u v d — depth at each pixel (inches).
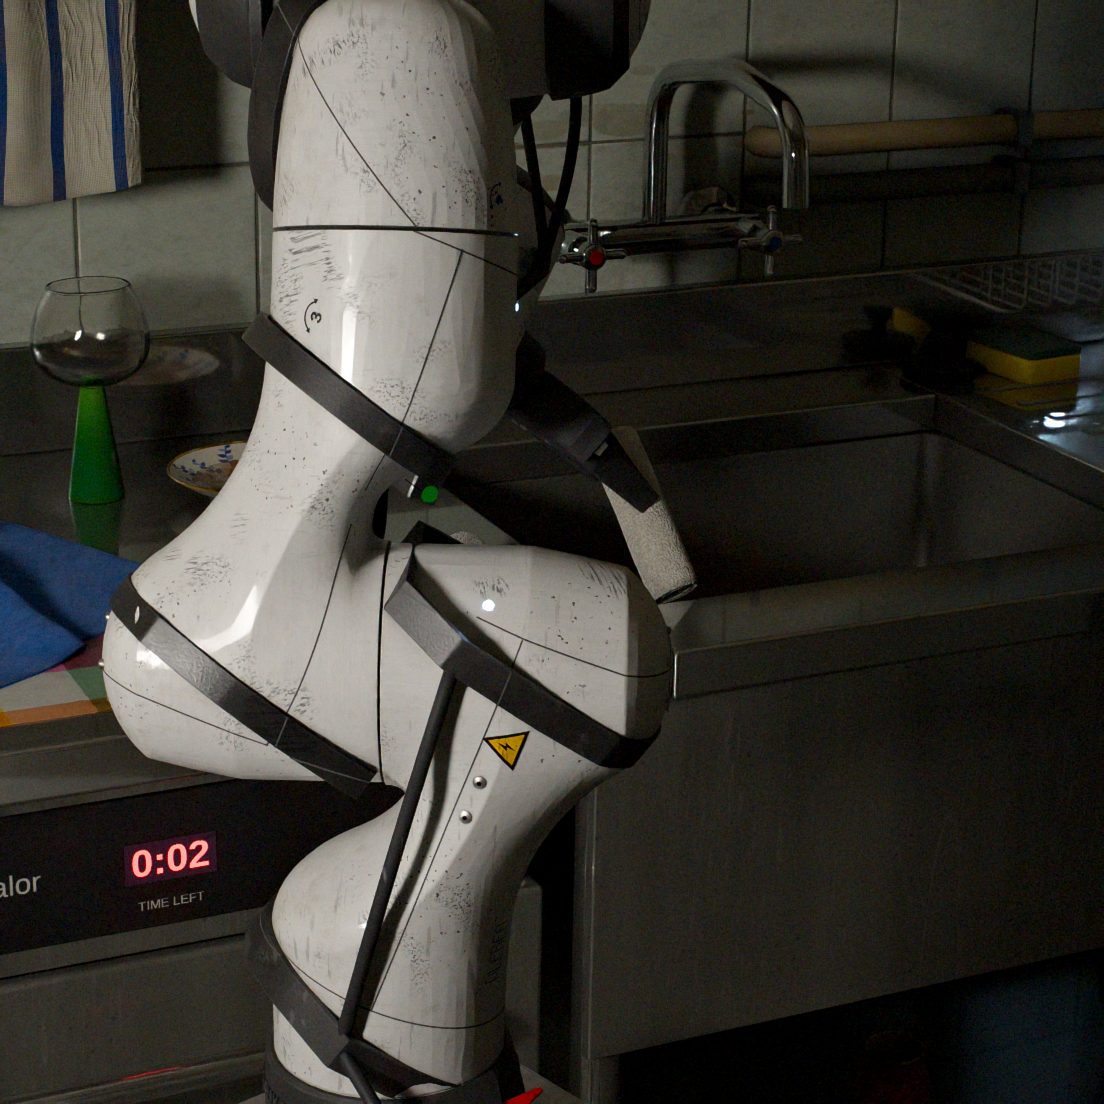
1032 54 95.31
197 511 77.24
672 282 91.67
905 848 72.69
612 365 90.56
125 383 83.17
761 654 67.99
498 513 85.49
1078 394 91.52
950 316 96.03
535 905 69.41
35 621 66.61
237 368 84.64
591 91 48.32
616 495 71.97
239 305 85.03
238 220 84.13
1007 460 88.15
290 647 44.05
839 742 70.57
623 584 45.14
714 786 69.22
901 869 72.86
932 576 72.86
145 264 83.24
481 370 44.40
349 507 44.21
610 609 44.64
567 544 86.91
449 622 43.70
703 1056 99.03
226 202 83.77
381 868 46.04
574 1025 71.44
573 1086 72.04
